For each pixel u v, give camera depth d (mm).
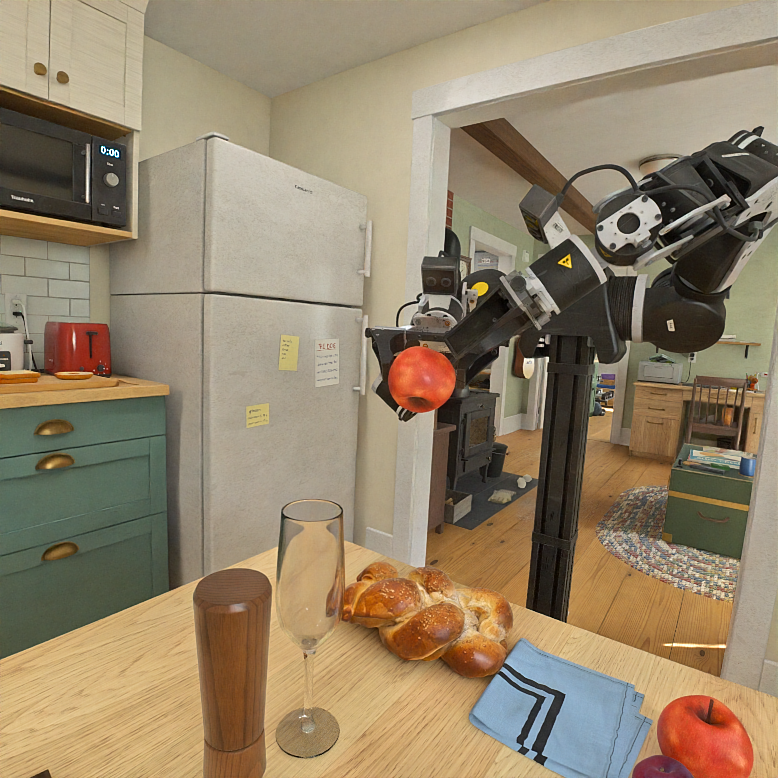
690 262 607
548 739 429
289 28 1889
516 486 3649
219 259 1522
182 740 413
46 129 1384
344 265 1997
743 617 1417
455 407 3203
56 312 1810
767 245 4427
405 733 436
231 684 329
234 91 2326
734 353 4647
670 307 650
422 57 1960
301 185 1761
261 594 336
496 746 425
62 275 1812
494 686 486
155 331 1730
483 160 3280
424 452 2159
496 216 4816
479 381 5893
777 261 4390
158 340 1722
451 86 1867
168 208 1633
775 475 1353
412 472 2106
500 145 2688
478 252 5578
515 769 401
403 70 2017
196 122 2188
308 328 1870
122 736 411
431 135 1945
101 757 388
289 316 1785
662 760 355
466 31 1838
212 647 324
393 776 390
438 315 597
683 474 2615
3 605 1275
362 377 2085
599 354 709
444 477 2681
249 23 1863
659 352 5043
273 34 1933
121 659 510
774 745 427
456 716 459
